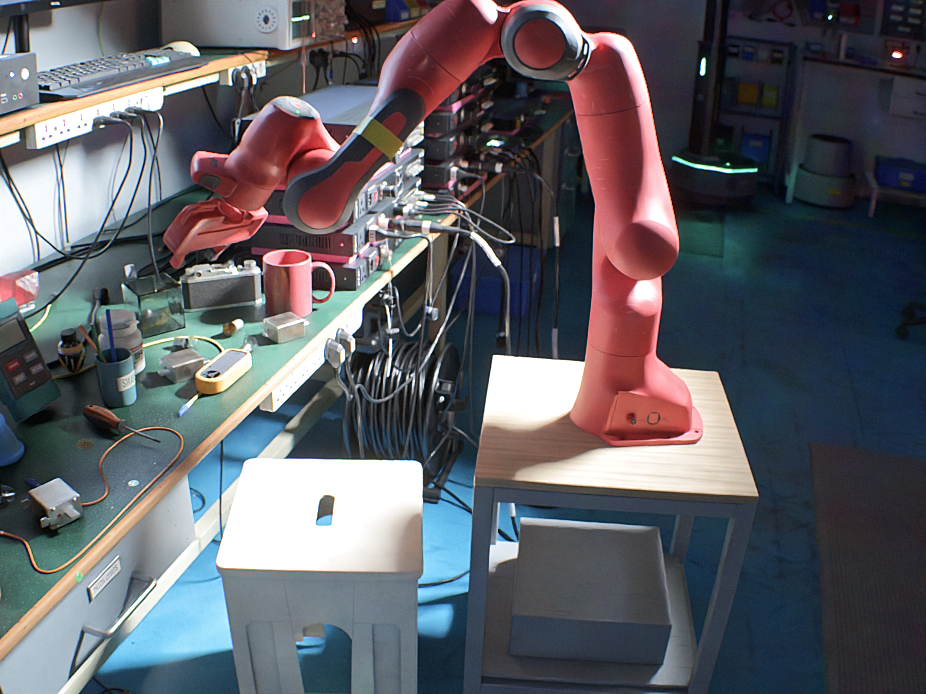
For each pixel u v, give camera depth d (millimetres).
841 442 2606
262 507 1452
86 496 1014
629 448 1427
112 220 2060
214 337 1437
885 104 4869
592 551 1700
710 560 2079
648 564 1666
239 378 1310
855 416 2760
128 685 1621
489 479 1337
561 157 3794
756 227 4644
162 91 1609
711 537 2164
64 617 937
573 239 4268
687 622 1663
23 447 1085
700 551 2111
